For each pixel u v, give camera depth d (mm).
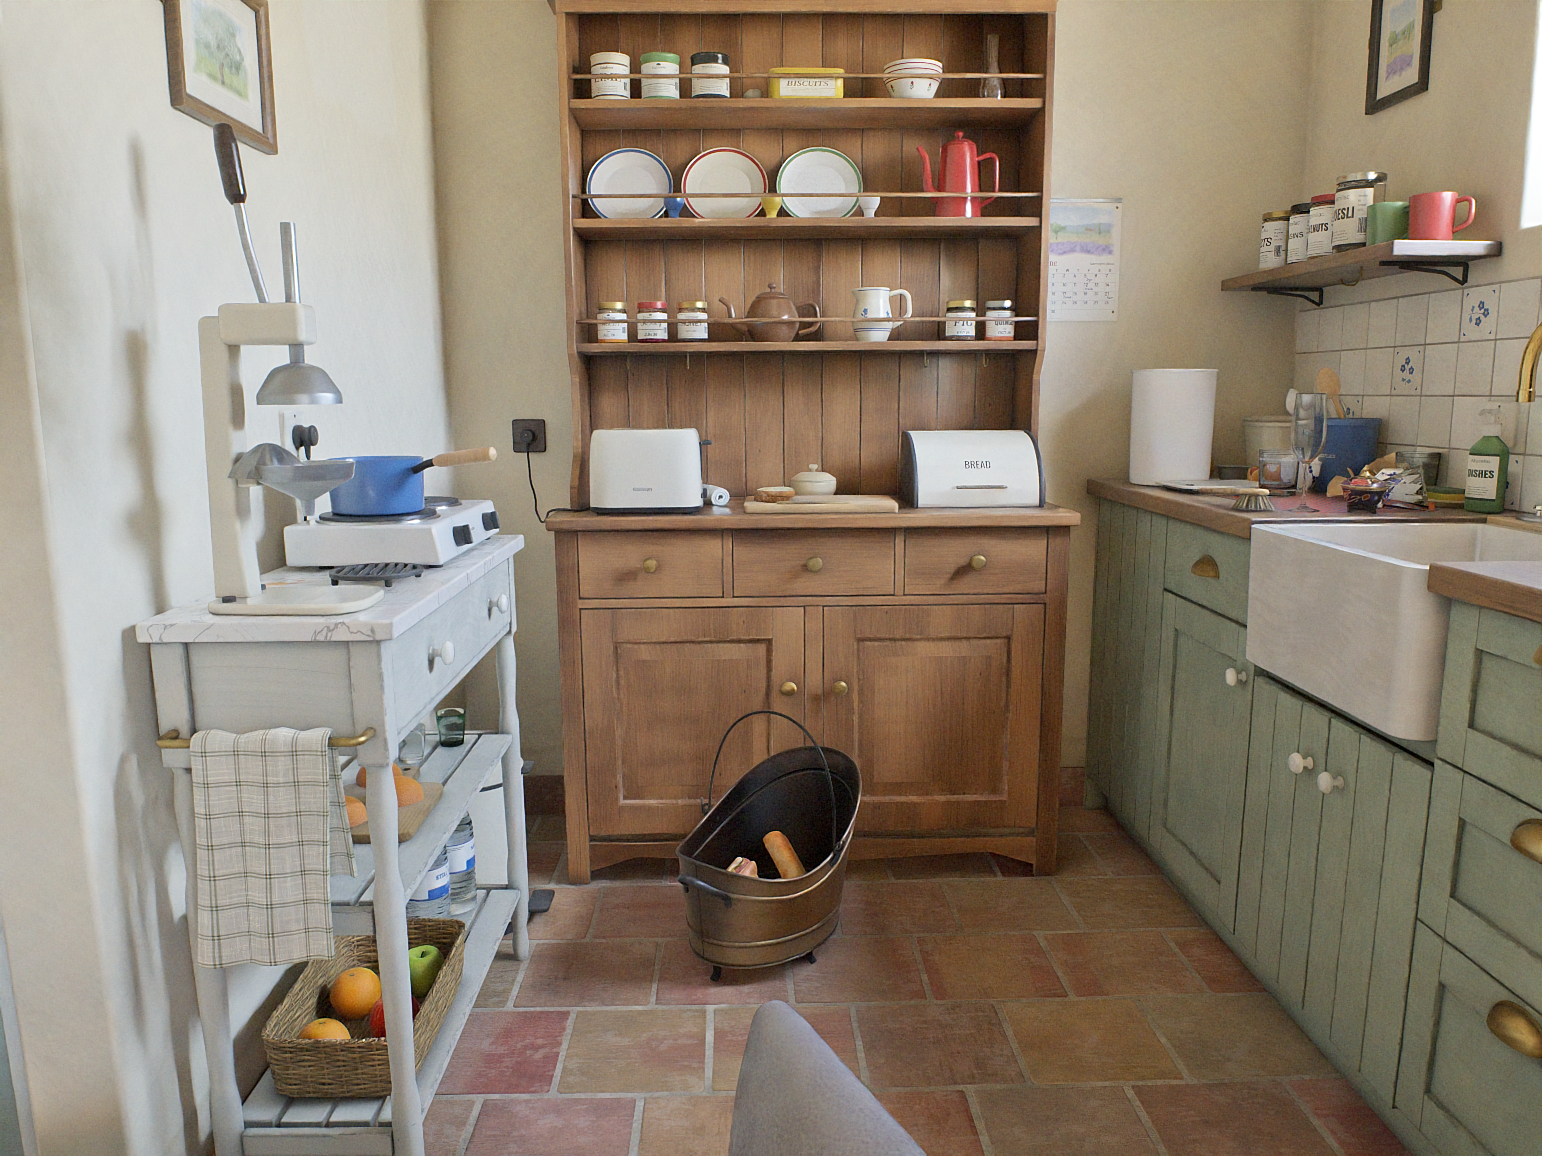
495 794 2219
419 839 1585
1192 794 2249
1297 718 1801
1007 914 2353
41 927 1220
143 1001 1306
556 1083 1784
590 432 2742
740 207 2619
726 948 2050
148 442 1337
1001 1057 1843
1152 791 2449
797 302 2702
